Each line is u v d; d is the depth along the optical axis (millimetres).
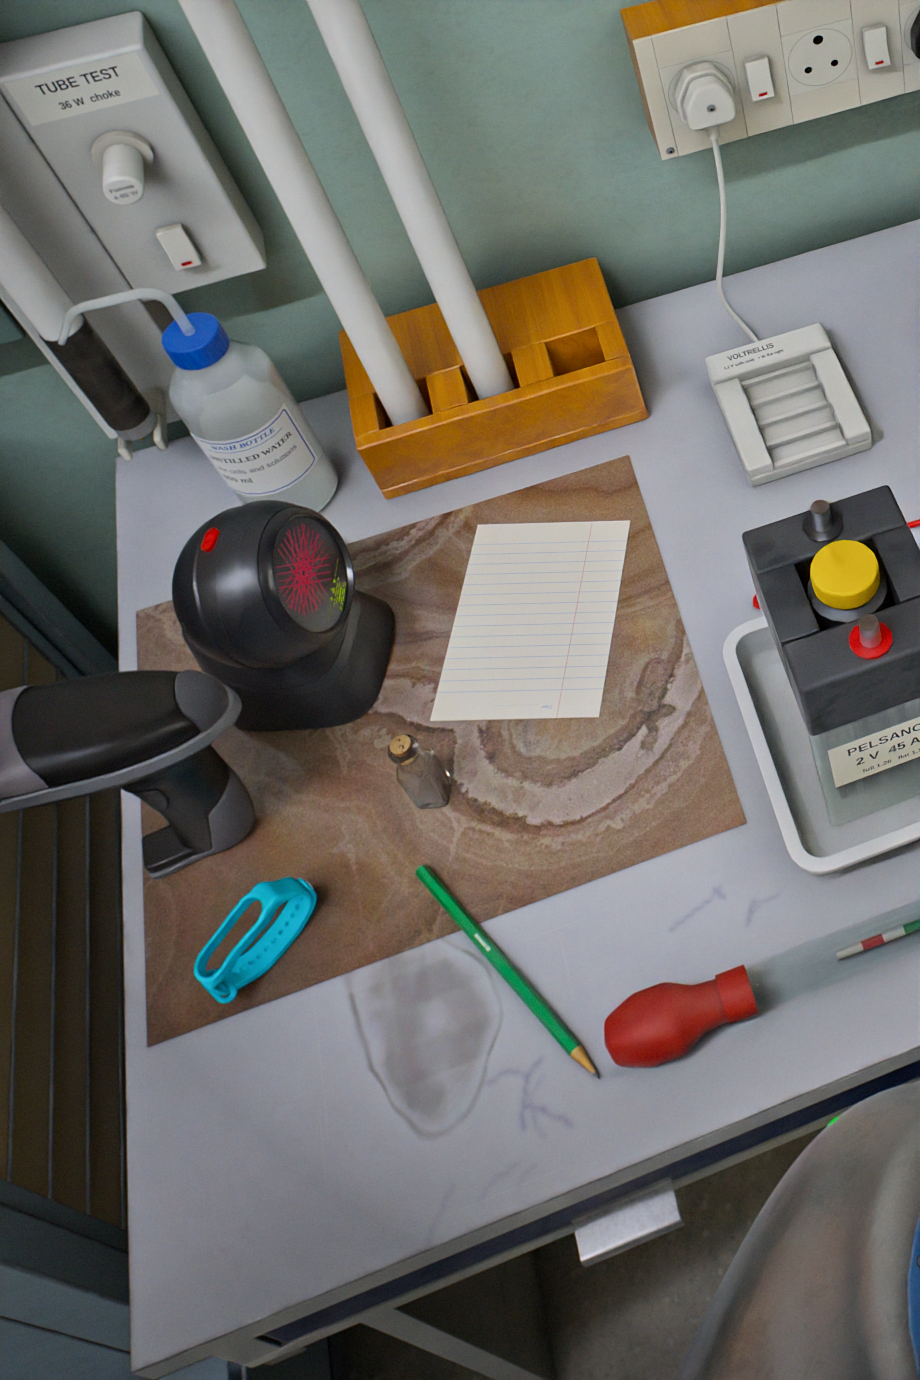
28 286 842
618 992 782
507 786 862
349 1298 778
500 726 888
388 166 855
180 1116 752
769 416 1025
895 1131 509
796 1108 758
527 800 856
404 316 1041
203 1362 983
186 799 791
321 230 867
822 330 1058
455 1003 782
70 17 826
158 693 748
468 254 1049
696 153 1058
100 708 734
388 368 953
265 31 874
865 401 1045
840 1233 483
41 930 925
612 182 1050
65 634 1077
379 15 893
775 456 1001
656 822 843
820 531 764
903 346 1078
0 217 811
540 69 961
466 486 1013
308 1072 763
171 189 882
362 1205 721
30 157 835
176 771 772
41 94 811
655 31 931
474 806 855
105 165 833
